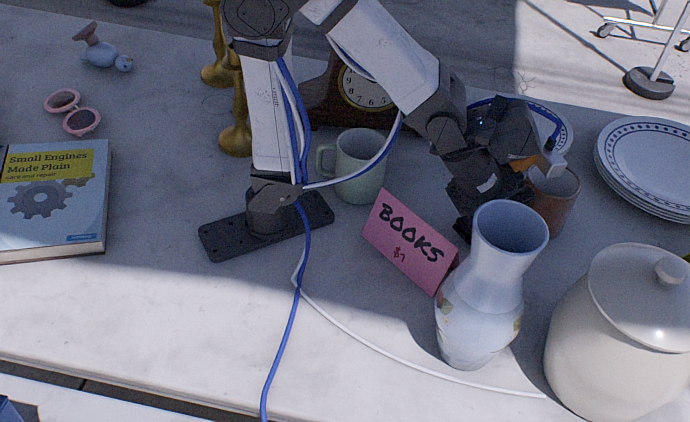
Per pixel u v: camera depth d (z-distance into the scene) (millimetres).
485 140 723
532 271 906
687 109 2565
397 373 770
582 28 2990
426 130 722
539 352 809
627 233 978
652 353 627
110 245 876
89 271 841
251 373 754
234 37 665
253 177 805
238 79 959
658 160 1079
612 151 1072
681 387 665
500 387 768
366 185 941
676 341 612
